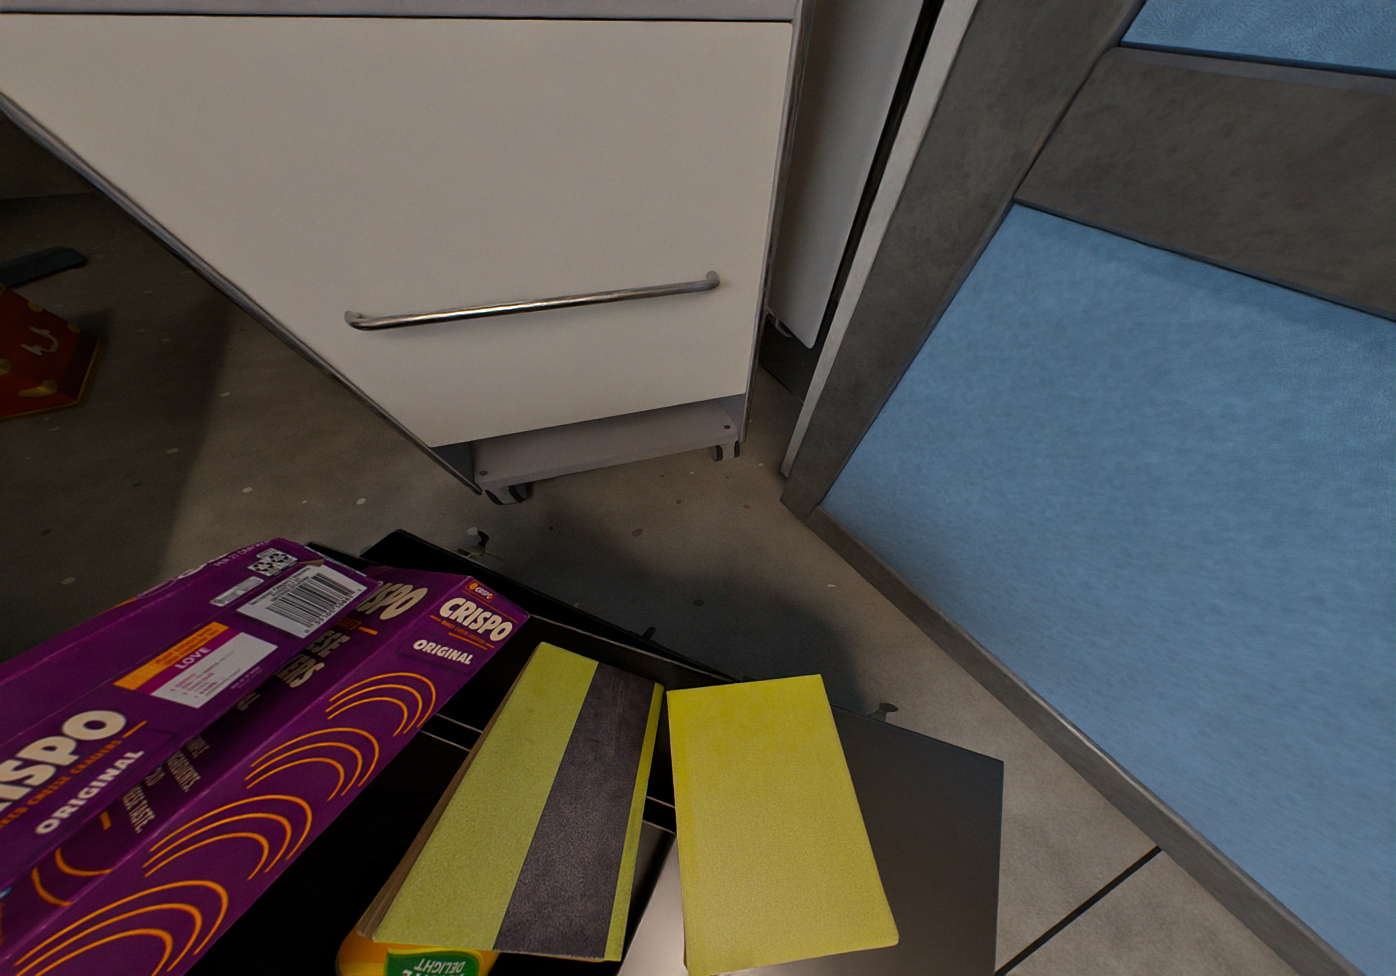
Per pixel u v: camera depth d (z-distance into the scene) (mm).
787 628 573
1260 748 287
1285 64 140
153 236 247
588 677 285
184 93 206
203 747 188
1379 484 176
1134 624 308
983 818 252
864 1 301
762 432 810
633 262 351
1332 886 306
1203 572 251
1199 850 384
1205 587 255
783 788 245
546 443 630
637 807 237
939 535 427
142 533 638
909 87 720
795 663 545
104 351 913
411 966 183
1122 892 417
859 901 217
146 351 917
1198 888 421
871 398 378
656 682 318
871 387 369
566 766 231
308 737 190
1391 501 177
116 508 665
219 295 1068
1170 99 157
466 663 249
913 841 245
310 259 284
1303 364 174
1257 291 172
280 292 298
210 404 819
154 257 1185
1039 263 225
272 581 207
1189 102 154
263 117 221
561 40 225
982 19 184
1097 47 164
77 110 202
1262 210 155
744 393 566
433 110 236
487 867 179
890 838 245
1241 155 152
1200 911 410
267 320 308
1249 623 247
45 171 1394
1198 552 246
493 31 216
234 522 655
